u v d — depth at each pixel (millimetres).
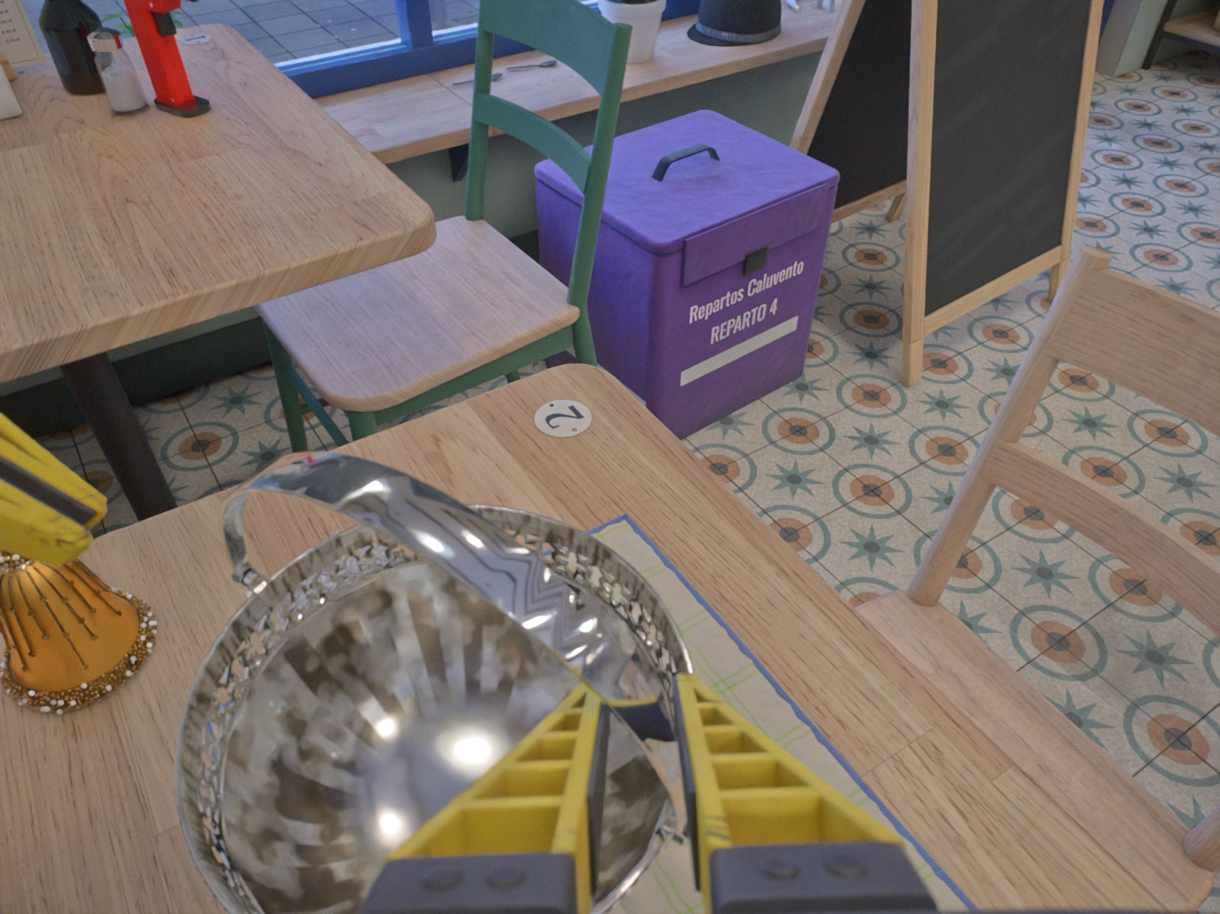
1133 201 2483
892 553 1555
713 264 1517
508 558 169
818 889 98
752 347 1736
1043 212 1951
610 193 1557
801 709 484
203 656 509
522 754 149
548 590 169
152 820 440
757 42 2008
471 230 1443
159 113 1059
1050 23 1732
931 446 1755
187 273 803
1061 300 712
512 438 643
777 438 1772
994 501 1646
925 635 871
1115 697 1349
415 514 171
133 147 992
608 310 1629
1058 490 760
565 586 171
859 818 115
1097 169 2625
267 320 1267
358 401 1134
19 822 439
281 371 1439
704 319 1596
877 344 2000
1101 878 420
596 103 1804
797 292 1728
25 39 1129
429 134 1659
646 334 1560
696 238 1455
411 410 1219
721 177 1601
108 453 1184
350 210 888
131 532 577
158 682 496
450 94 1796
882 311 2094
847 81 1798
